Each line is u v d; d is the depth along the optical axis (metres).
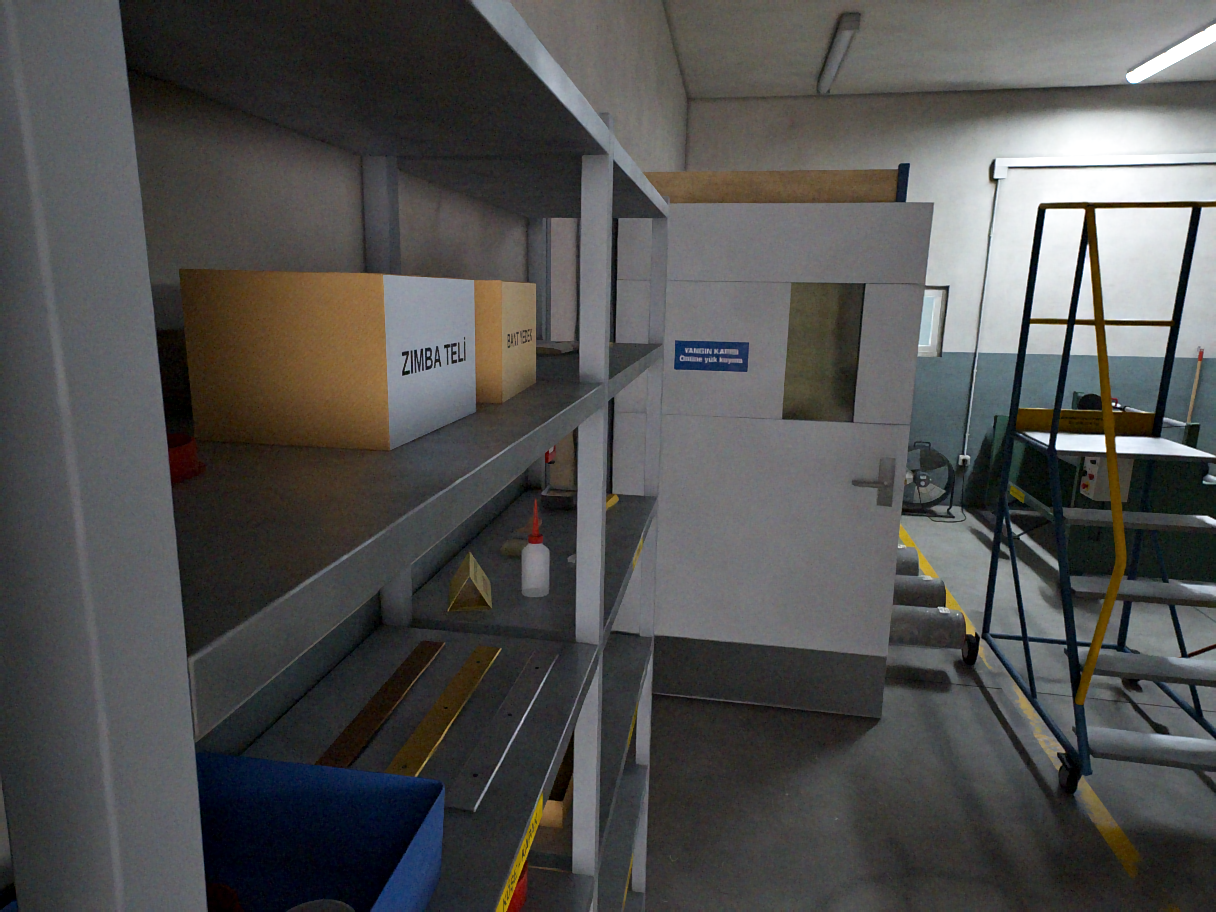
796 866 2.526
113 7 0.214
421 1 0.479
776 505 3.280
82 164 0.206
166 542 0.243
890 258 3.015
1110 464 2.711
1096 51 5.272
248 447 0.589
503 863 0.698
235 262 0.805
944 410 6.762
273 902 0.650
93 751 0.225
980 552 5.667
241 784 0.700
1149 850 2.657
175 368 0.727
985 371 6.644
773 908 2.354
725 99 6.565
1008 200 6.361
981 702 3.572
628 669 1.857
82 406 0.210
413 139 0.919
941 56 5.382
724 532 3.342
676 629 3.468
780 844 2.623
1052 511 3.223
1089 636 4.303
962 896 2.425
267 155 0.850
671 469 3.326
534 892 1.171
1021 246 6.411
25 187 0.194
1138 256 6.288
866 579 3.278
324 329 0.572
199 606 0.298
